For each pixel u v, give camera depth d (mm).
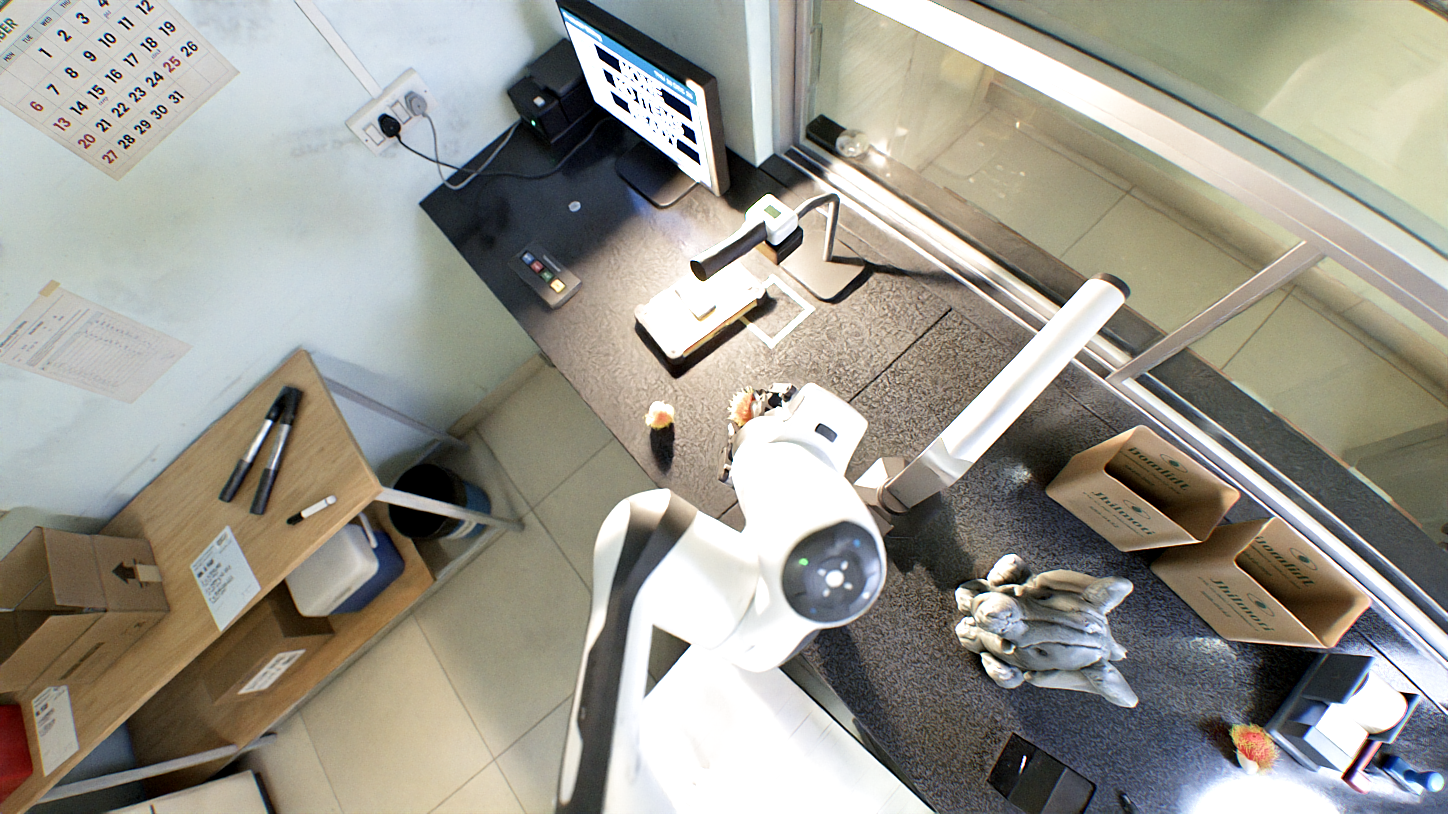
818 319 964
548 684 1769
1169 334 669
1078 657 546
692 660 920
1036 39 555
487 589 1930
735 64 921
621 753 303
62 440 1147
